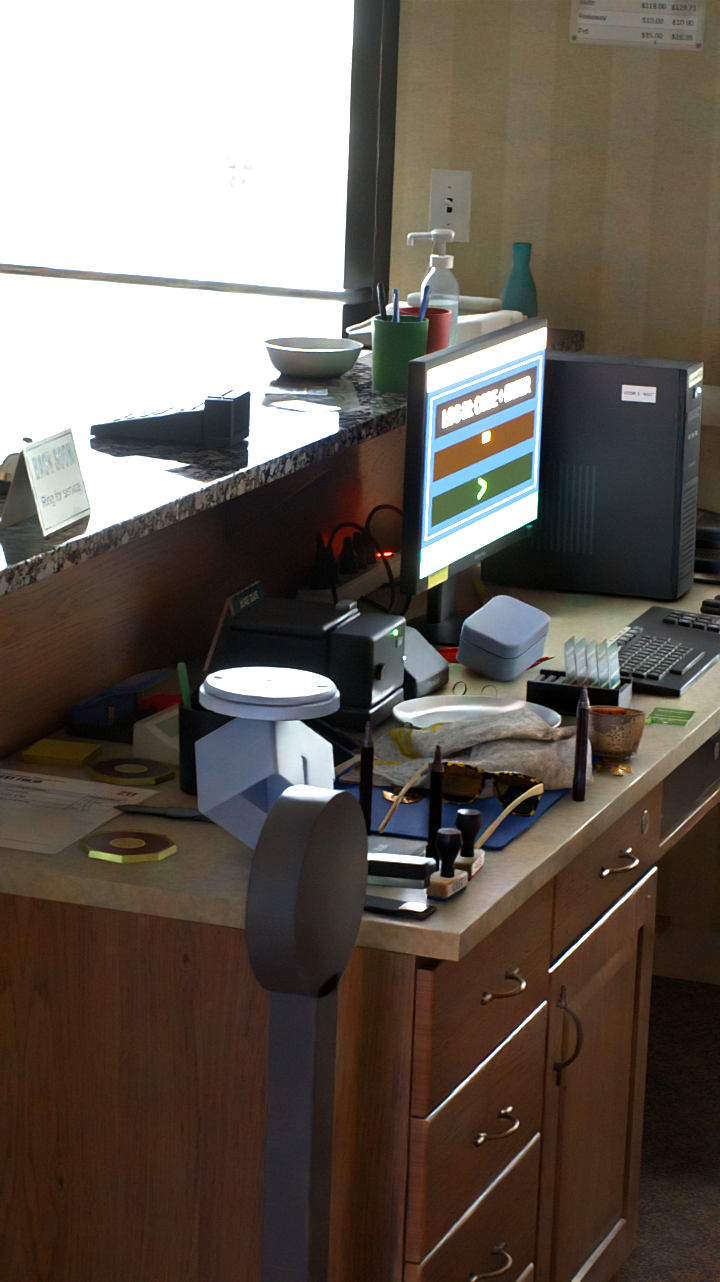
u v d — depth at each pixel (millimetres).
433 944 3486
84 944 3627
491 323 5228
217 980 3580
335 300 5776
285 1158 3287
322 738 3718
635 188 5514
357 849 3301
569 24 5498
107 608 4305
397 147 5640
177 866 3663
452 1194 3639
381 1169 3558
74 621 4215
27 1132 3698
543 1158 3964
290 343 5047
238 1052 3589
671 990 5700
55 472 3845
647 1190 4846
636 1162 4386
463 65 5573
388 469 5247
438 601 4769
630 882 4198
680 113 5464
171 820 3833
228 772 3646
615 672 4372
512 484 4864
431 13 5574
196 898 3570
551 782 3981
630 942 4250
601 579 5054
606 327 5577
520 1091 3842
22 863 3653
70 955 3636
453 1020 3572
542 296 5605
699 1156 4979
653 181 5501
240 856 3707
